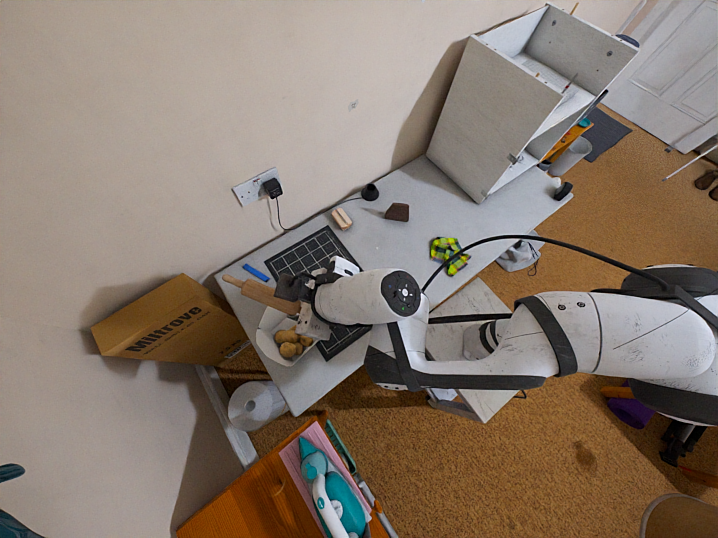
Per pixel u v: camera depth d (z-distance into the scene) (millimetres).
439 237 1050
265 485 726
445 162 1163
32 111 414
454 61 930
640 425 1377
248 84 576
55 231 567
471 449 1395
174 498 773
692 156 2318
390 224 1091
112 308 841
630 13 1552
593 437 1432
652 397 357
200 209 754
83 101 440
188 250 849
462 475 1349
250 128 657
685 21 1960
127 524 614
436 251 1038
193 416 1100
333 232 1066
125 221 645
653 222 2020
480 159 1010
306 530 690
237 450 1238
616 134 2400
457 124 1011
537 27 957
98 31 393
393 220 1100
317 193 1036
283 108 670
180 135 572
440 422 1442
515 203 1152
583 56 899
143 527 643
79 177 518
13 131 418
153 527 665
